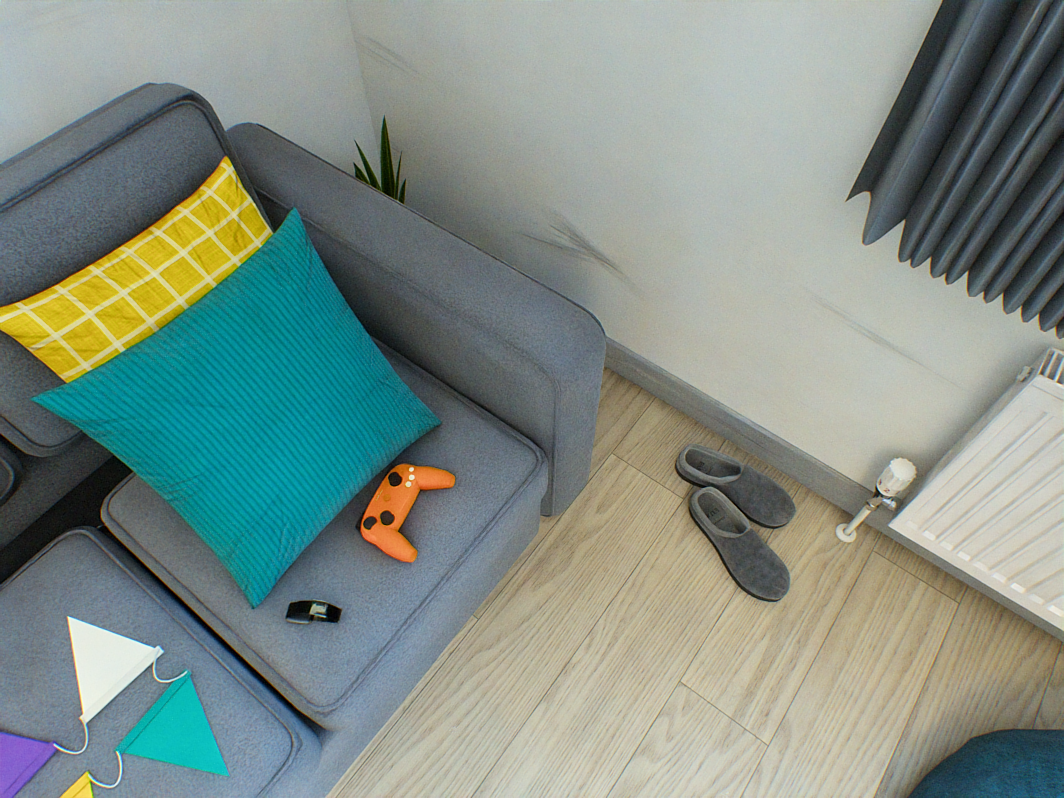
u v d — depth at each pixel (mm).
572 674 1390
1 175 925
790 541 1536
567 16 1161
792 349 1361
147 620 1000
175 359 855
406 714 1350
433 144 1619
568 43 1197
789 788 1283
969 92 825
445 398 1205
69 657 966
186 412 856
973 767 1178
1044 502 1119
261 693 964
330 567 1035
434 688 1375
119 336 924
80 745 908
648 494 1595
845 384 1337
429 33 1383
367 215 1194
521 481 1131
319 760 989
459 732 1333
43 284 949
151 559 1064
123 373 838
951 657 1406
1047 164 787
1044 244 836
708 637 1427
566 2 1143
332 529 1071
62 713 929
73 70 1120
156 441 852
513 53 1287
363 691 974
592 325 1082
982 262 891
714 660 1404
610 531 1548
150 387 840
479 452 1140
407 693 1266
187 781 884
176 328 875
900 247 948
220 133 1093
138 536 1078
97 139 959
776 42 978
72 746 908
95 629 985
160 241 975
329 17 1455
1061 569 1191
